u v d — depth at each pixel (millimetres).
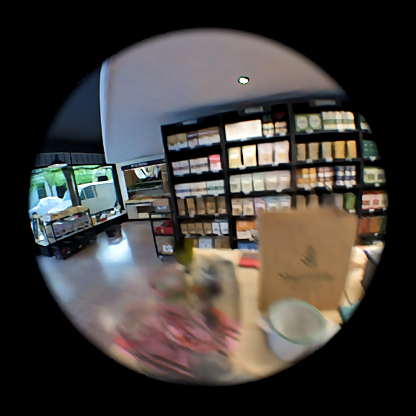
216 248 2345
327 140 1926
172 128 2237
